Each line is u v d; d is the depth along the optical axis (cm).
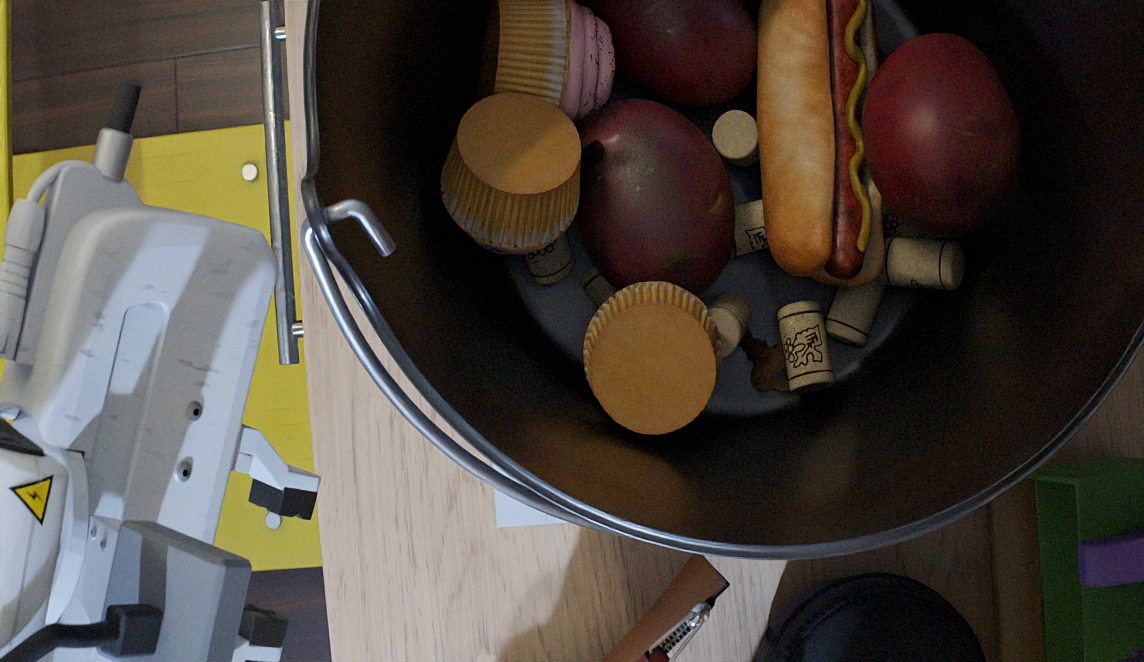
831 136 67.1
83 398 42.0
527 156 63.5
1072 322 56.4
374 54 58.2
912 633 61.9
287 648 158.1
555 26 65.7
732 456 65.3
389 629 73.0
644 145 66.1
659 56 67.5
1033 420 53.7
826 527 53.0
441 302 60.6
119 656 36.0
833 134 67.1
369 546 73.2
